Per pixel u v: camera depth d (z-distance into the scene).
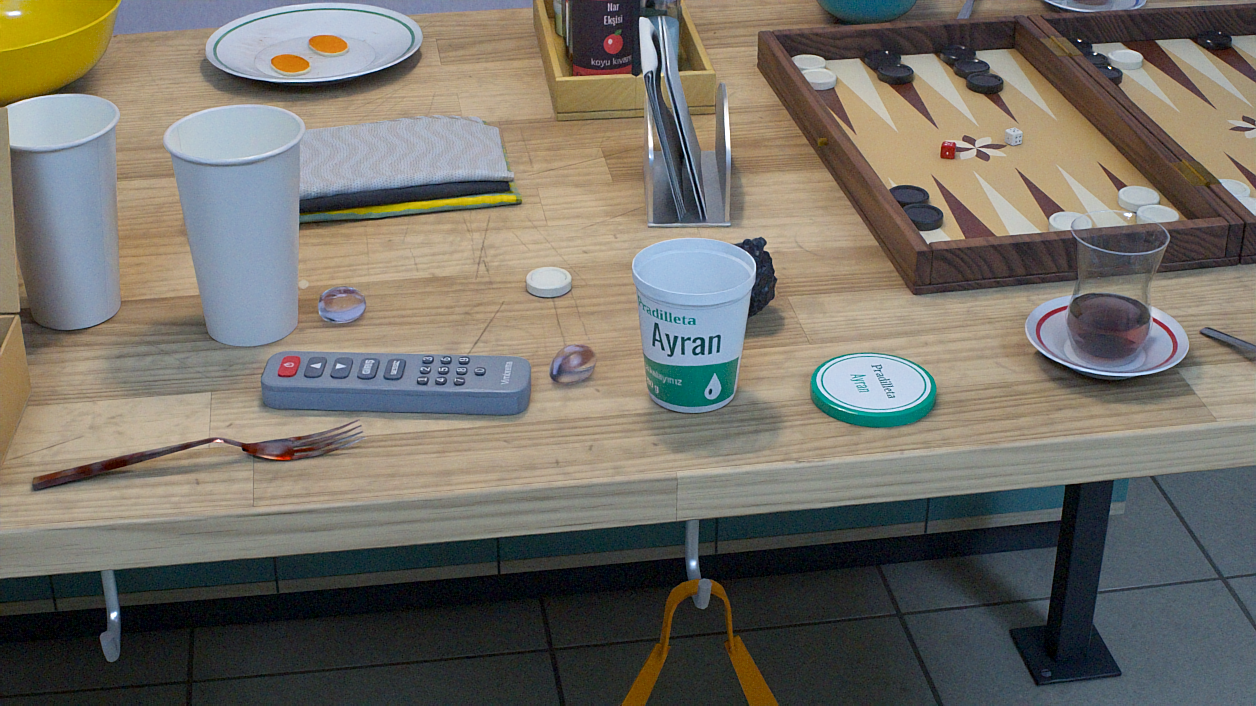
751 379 1.227
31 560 1.093
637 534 2.226
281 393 1.189
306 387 1.187
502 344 1.266
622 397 1.208
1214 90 1.631
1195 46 1.722
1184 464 1.187
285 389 1.187
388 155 1.494
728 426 1.178
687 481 1.136
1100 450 1.172
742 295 1.158
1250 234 1.352
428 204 1.431
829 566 2.327
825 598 2.283
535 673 2.165
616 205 1.447
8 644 2.201
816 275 1.349
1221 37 1.724
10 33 1.711
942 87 1.630
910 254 1.319
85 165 1.227
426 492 1.117
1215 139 1.540
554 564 2.228
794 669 2.169
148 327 1.287
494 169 1.481
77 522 1.089
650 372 1.190
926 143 1.528
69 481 1.125
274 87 1.653
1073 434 1.169
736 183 1.480
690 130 1.469
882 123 1.563
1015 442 1.162
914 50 1.694
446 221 1.424
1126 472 1.183
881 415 1.174
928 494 1.167
